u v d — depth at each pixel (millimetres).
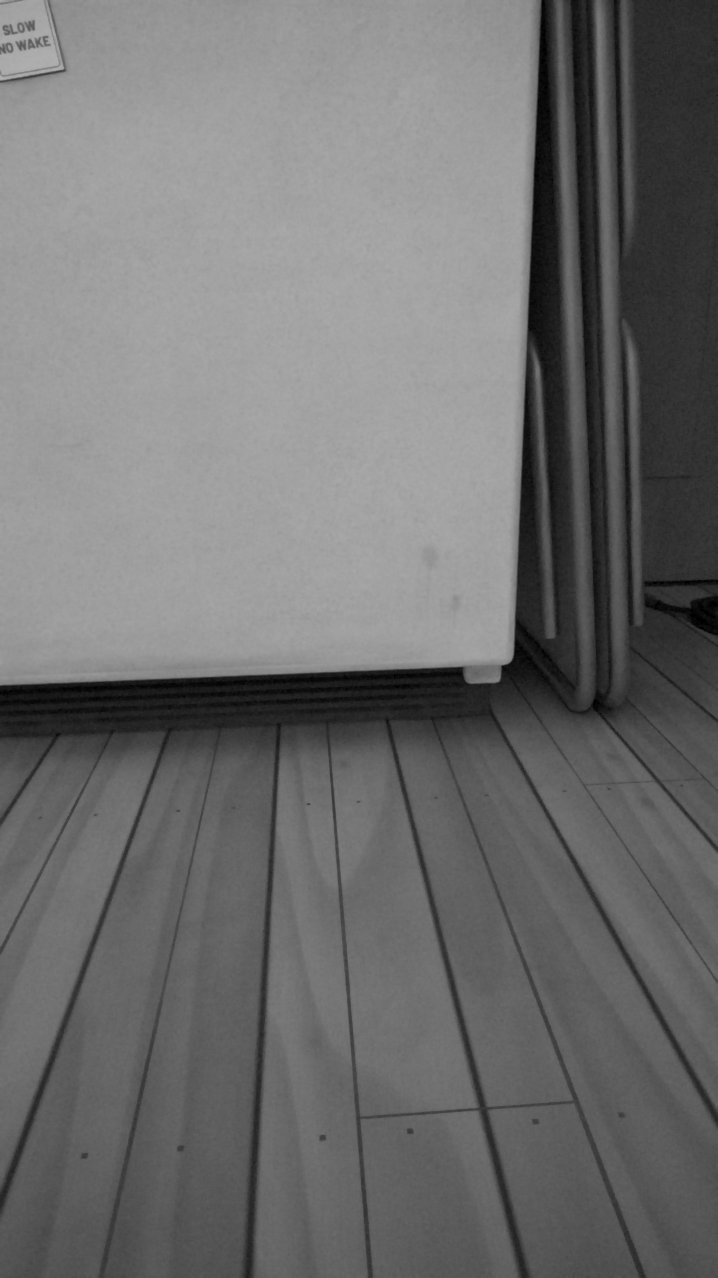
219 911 716
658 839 813
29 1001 618
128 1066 559
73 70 757
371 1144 500
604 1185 473
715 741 1019
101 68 758
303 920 703
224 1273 430
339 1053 566
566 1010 600
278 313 833
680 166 1480
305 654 946
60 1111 526
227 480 880
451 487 899
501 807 876
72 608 911
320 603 929
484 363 862
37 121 768
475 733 1052
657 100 1445
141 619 920
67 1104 531
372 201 808
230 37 758
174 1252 441
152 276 815
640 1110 519
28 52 749
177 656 936
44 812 882
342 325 841
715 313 1568
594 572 1055
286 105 778
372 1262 434
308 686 1049
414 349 853
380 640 948
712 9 1414
